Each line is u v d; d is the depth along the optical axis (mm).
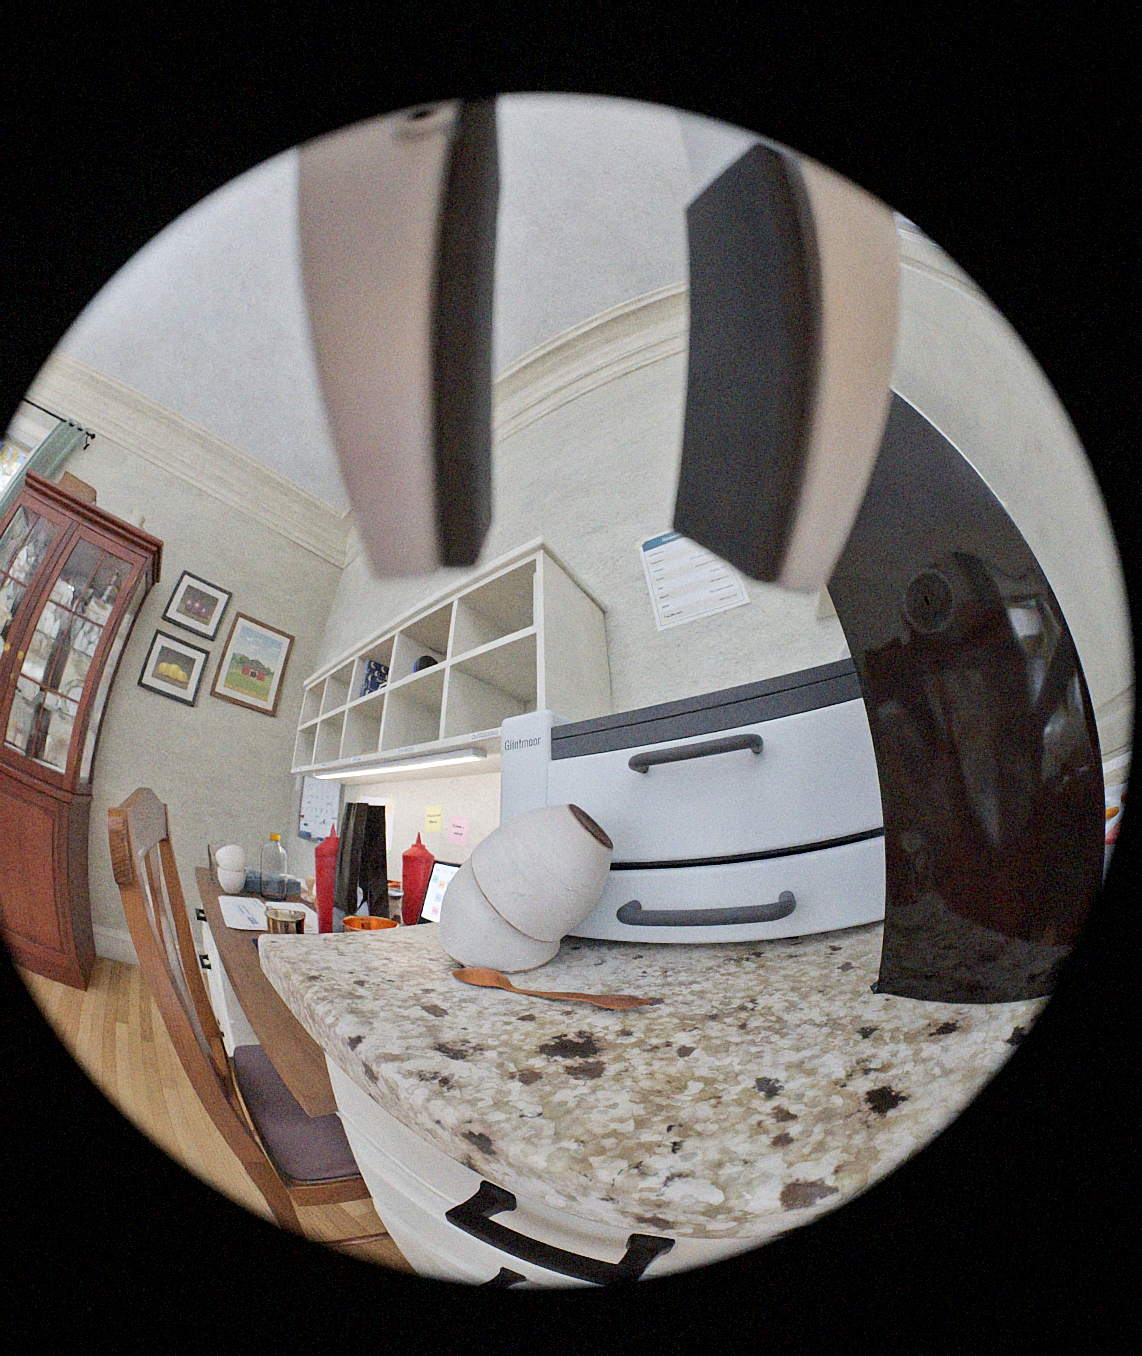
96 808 716
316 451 1617
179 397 869
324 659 1978
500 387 1422
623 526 917
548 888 175
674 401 963
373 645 961
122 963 498
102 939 466
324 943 175
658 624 769
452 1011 119
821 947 130
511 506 1270
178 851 1072
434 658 983
